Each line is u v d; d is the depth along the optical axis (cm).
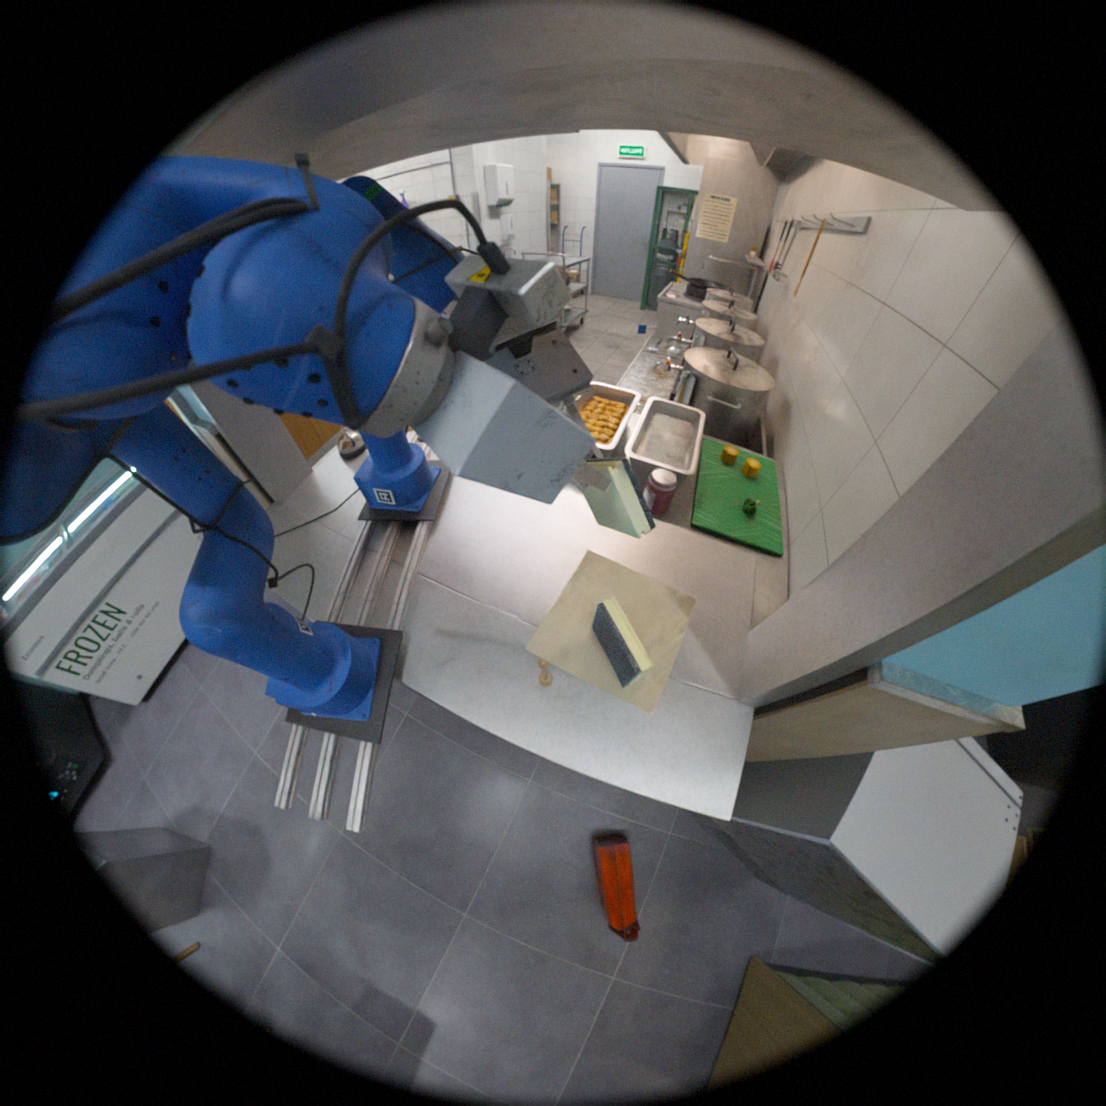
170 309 7.5
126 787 84.4
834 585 30.9
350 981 61.9
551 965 72.1
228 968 54.4
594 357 316.4
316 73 7.5
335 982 60.7
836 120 12.2
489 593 55.7
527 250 283.4
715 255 229.7
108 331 5.6
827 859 40.1
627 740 42.3
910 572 19.8
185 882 64.2
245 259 6.6
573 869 93.5
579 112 21.4
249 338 7.8
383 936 73.9
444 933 77.2
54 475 9.2
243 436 53.5
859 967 58.2
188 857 69.7
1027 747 79.1
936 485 18.5
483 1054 51.4
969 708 19.4
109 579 88.0
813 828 42.6
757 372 98.0
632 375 200.8
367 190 23.1
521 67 10.4
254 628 24.5
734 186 177.0
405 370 12.8
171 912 54.2
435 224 260.8
